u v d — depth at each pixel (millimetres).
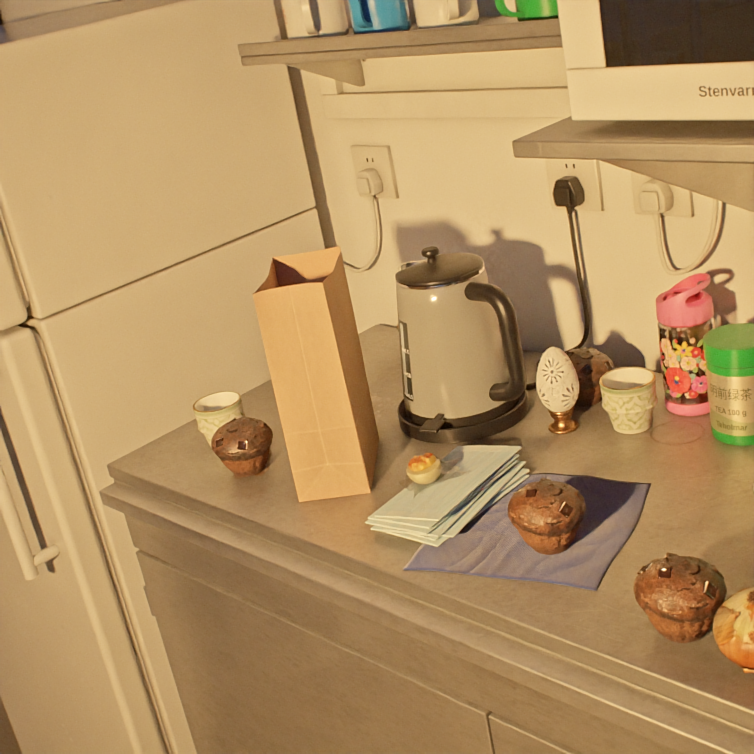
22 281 1616
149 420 1784
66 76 1604
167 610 1732
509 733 1235
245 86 1819
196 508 1532
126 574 1796
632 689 1066
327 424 1419
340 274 1434
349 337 1420
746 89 952
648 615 1065
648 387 1440
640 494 1326
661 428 1469
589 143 1061
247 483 1538
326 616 1409
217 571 1566
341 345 1390
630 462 1403
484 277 1518
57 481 1687
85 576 1745
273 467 1569
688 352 1446
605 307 1673
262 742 1679
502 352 1544
